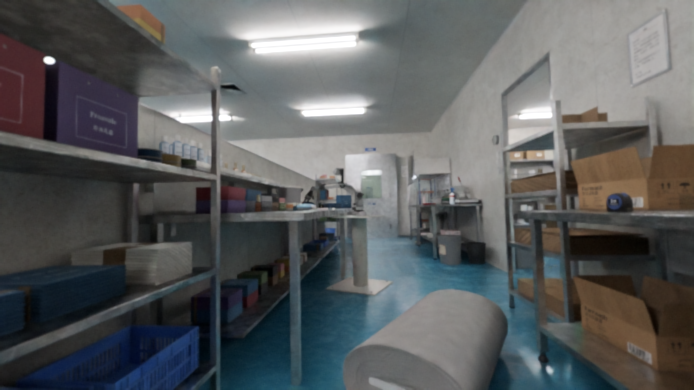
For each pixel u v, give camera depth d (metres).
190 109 5.797
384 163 7.670
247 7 2.905
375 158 7.736
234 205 1.493
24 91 0.639
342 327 1.968
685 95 1.476
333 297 2.630
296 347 1.342
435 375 0.985
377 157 7.733
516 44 3.163
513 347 1.644
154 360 0.992
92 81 0.797
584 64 2.166
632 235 1.621
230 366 1.509
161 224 1.457
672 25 1.530
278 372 1.444
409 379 1.034
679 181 1.144
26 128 0.642
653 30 1.626
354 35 3.367
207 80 1.247
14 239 0.928
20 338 0.597
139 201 1.427
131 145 0.920
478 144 4.378
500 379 1.347
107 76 1.167
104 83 0.832
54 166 0.817
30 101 0.650
